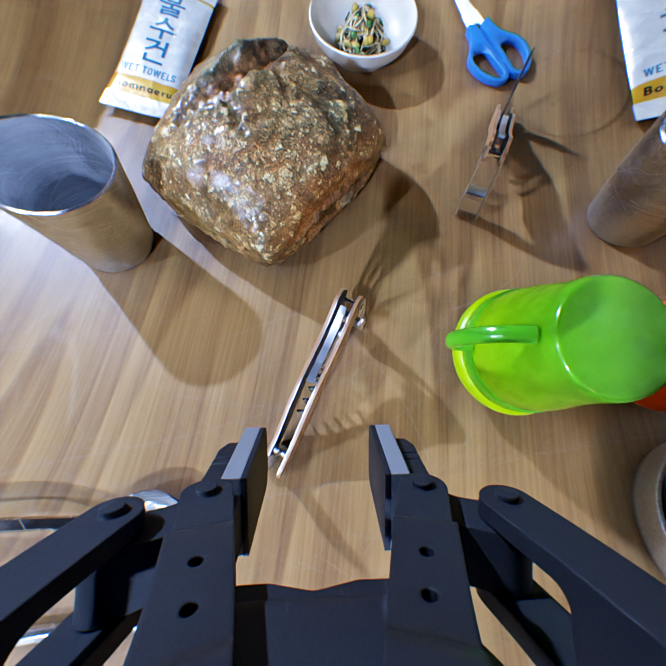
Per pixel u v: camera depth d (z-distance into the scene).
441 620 0.057
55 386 0.277
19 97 0.369
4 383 0.278
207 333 0.295
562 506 0.257
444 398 0.281
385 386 0.283
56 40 0.395
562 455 0.268
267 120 0.262
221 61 0.277
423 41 0.420
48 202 0.291
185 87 0.282
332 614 0.064
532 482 0.261
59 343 0.289
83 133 0.268
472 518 0.095
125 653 0.227
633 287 0.196
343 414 0.274
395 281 0.315
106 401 0.274
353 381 0.283
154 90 0.370
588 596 0.072
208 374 0.283
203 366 0.285
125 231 0.279
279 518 0.249
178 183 0.281
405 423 0.273
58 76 0.381
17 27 0.394
